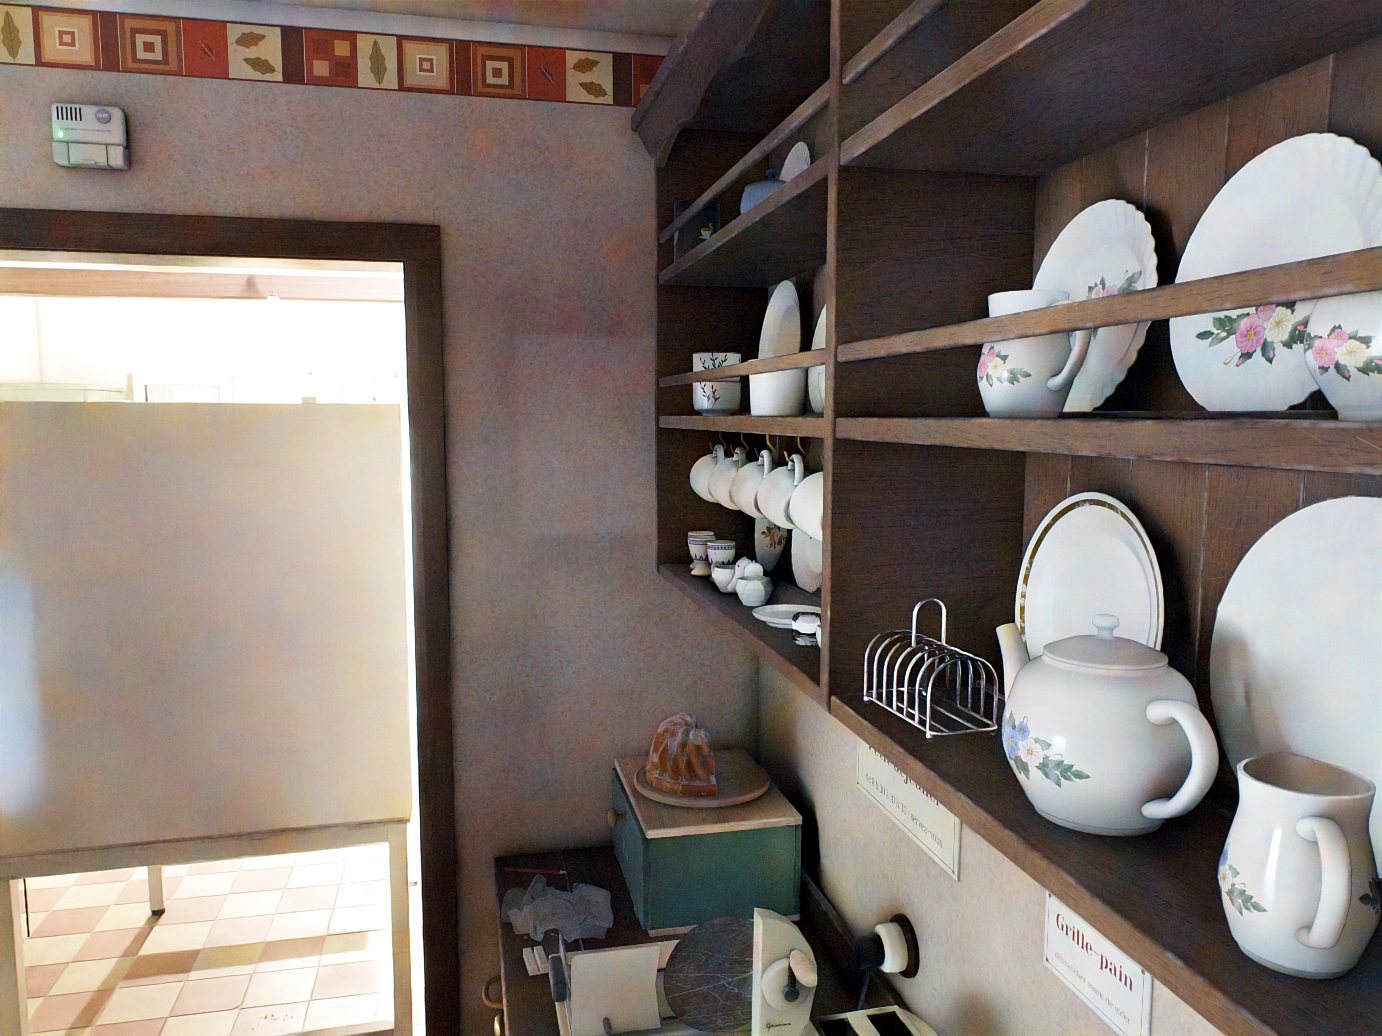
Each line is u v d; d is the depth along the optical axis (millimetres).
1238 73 732
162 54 1782
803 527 1326
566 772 2082
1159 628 839
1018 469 1085
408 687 2512
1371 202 647
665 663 2103
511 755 2053
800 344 1715
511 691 2039
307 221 1850
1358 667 672
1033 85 759
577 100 1944
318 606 2432
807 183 1099
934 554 1074
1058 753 697
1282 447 470
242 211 1838
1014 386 809
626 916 1813
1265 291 478
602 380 2012
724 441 1994
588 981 1365
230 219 1821
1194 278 799
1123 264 906
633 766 2009
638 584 2073
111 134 1747
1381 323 471
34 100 1748
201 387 6073
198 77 1799
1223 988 521
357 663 2469
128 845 2390
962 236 1043
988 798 778
